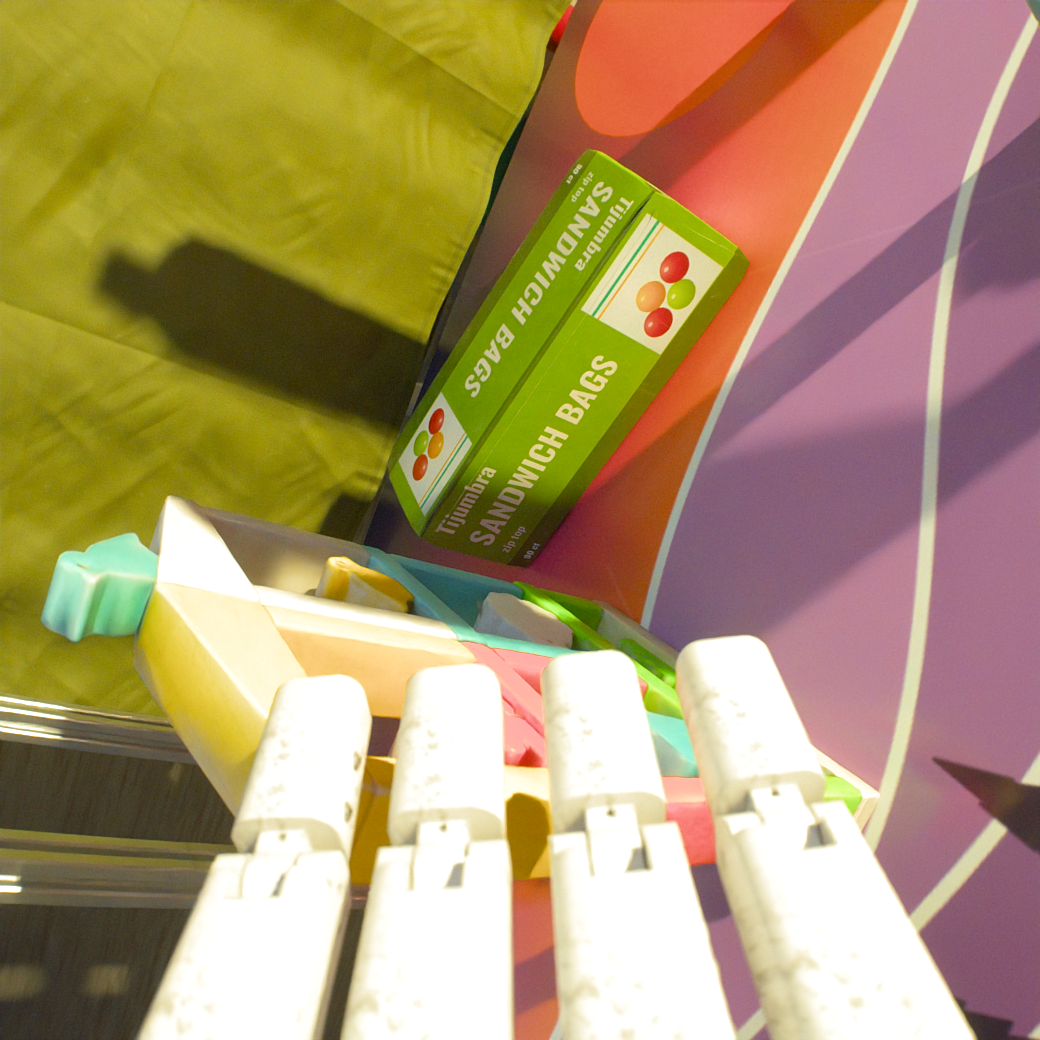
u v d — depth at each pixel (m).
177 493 0.459
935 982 0.064
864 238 0.286
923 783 0.224
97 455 0.427
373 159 0.463
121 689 0.466
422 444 0.365
